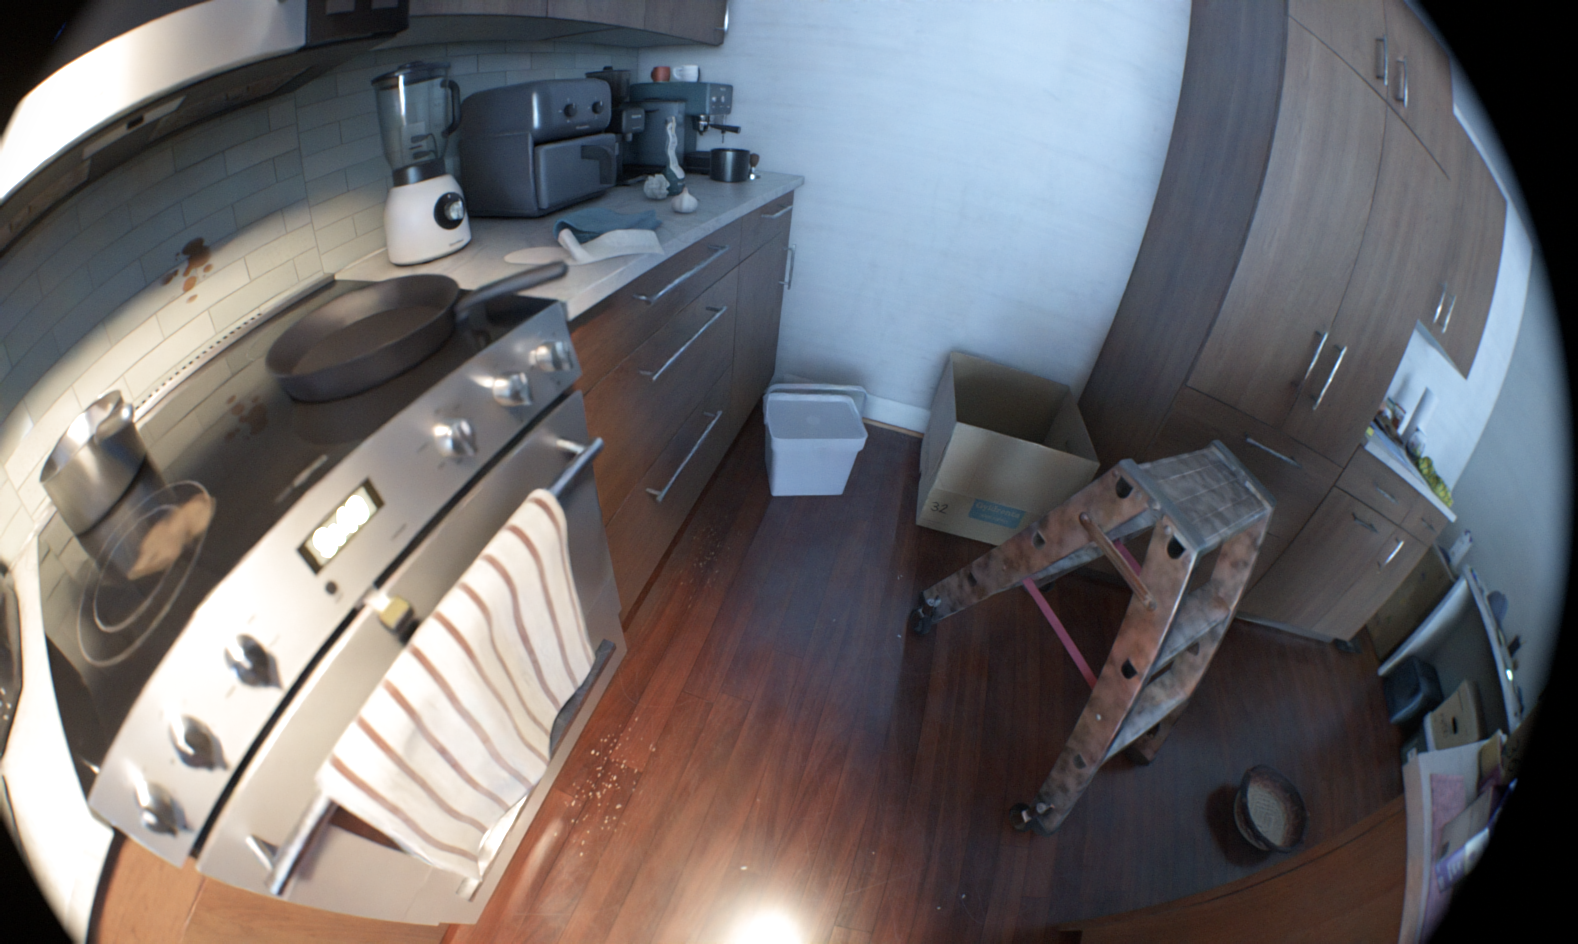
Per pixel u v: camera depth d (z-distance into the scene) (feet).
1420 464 2.194
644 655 4.010
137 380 1.236
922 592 4.403
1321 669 3.580
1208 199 2.675
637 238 2.576
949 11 3.309
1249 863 2.130
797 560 4.892
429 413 1.440
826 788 3.267
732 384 5.010
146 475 0.982
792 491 5.505
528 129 2.615
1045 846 2.803
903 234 5.079
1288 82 1.249
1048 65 3.315
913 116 4.202
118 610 0.599
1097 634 4.314
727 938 2.392
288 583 0.985
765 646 4.167
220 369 1.540
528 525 1.753
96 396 0.965
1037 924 2.320
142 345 1.218
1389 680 2.892
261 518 0.957
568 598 2.076
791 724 3.651
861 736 3.591
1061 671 4.013
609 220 2.761
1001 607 4.568
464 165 2.924
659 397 3.422
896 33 3.653
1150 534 4.027
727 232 3.675
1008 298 5.095
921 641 4.267
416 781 1.272
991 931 2.342
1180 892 2.191
